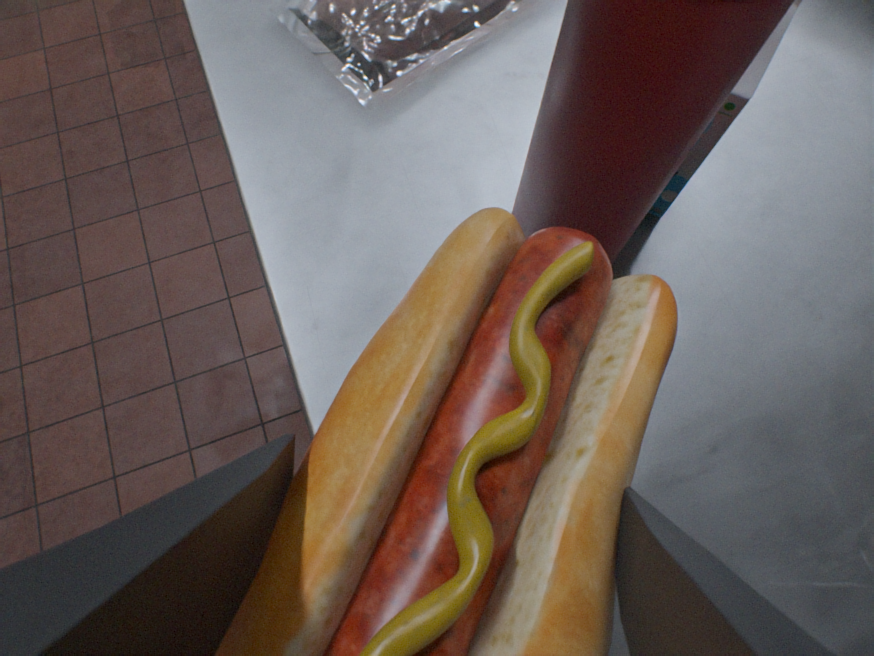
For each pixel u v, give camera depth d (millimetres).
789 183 286
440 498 89
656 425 240
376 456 89
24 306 1212
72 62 1466
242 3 332
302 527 88
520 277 106
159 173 1339
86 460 1093
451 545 85
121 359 1168
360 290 263
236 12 329
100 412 1127
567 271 98
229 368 1161
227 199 1312
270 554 89
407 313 108
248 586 87
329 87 308
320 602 81
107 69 1458
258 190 284
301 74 312
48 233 1278
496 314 103
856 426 240
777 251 271
